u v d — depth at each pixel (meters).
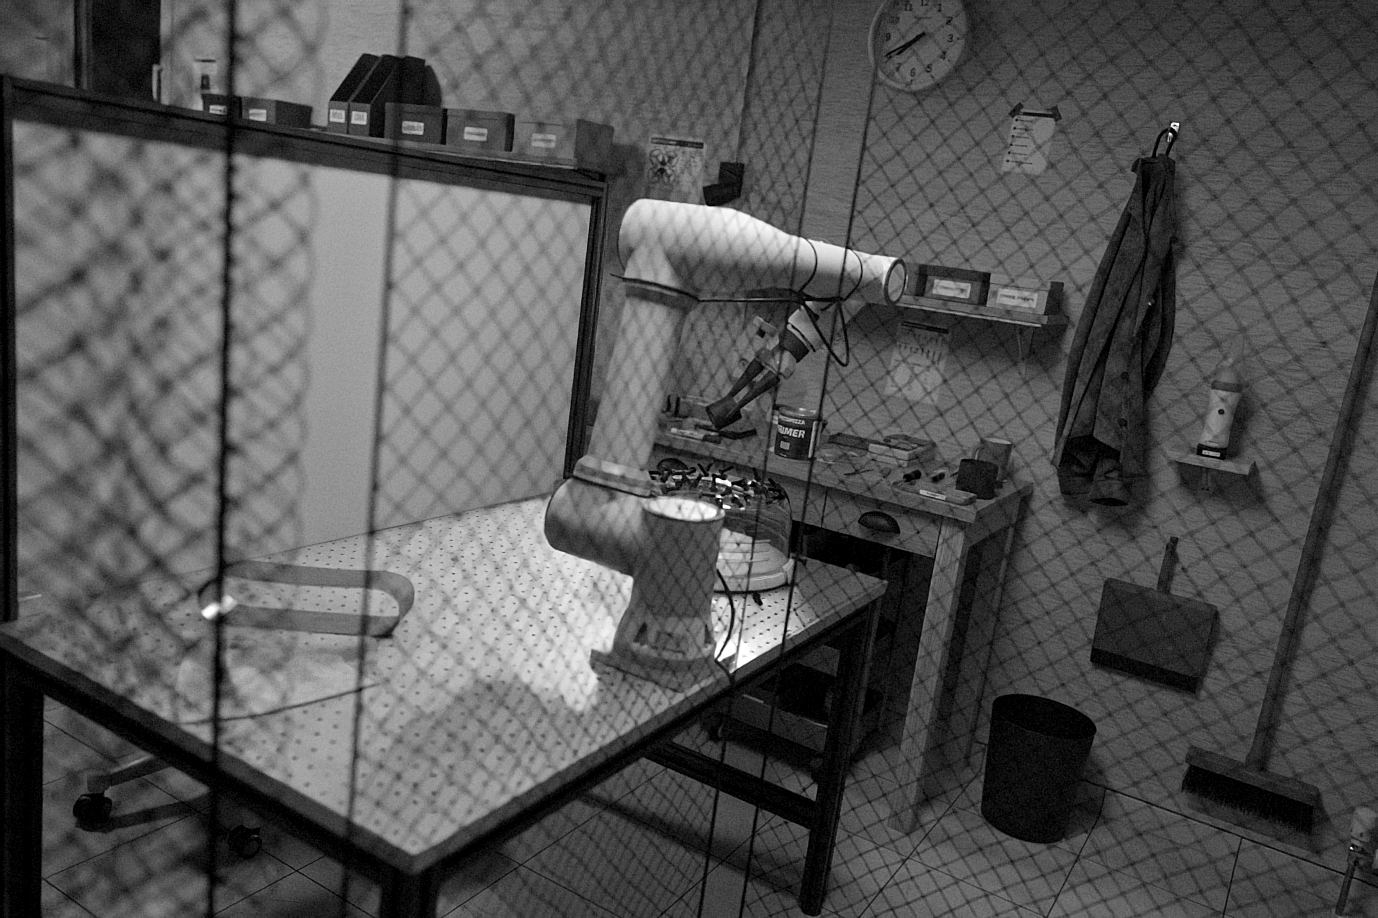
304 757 1.168
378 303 1.844
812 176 2.966
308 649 1.434
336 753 1.184
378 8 3.734
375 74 3.579
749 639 1.669
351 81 3.630
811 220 2.982
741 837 2.425
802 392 3.059
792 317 1.951
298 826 1.130
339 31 3.845
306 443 1.780
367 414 1.878
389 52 3.732
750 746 2.857
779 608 1.826
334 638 1.478
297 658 1.376
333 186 1.714
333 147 1.663
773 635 1.699
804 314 1.936
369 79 3.563
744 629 1.708
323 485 1.830
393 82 3.533
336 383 1.805
